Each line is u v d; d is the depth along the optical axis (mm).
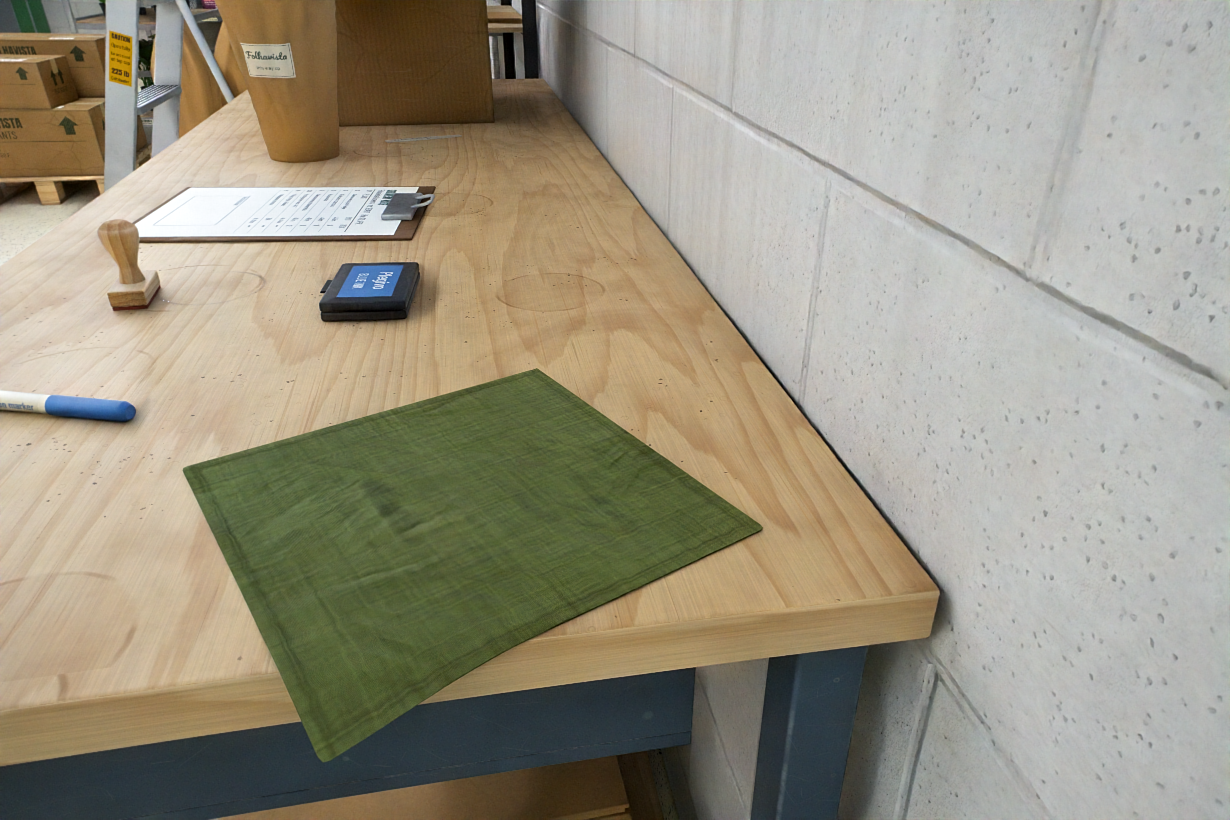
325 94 1200
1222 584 266
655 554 435
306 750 483
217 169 1182
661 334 689
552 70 1918
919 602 415
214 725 372
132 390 595
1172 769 292
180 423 555
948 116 389
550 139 1397
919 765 467
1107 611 315
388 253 868
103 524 458
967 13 370
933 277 411
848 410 517
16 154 4073
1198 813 284
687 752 1068
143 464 511
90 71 4310
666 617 395
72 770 459
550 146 1348
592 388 603
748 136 656
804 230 562
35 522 460
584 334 688
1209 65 256
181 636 384
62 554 436
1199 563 273
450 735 498
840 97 495
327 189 1076
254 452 521
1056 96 319
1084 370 315
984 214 367
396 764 501
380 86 1456
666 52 887
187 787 480
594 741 523
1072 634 334
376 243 897
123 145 2258
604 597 405
